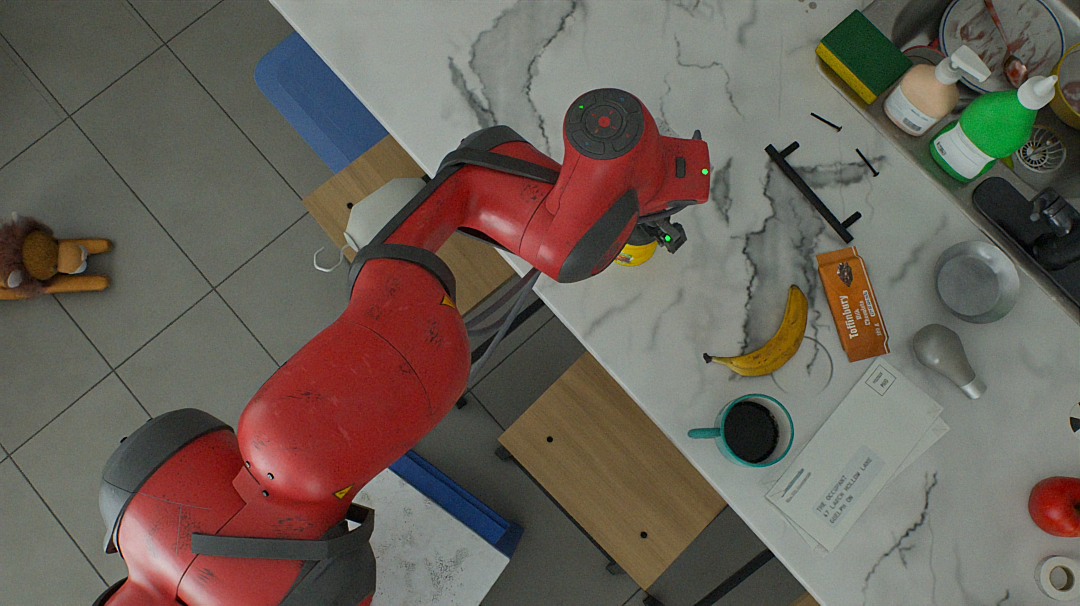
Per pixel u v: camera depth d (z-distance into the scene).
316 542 0.558
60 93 2.162
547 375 2.023
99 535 1.948
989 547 1.057
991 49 1.401
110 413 2.003
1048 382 1.098
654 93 1.176
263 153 2.131
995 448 1.081
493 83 1.178
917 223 1.140
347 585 0.573
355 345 0.585
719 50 1.189
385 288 0.636
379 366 0.580
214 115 2.151
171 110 2.153
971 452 1.080
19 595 1.922
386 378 0.579
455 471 1.979
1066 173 1.347
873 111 1.169
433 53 1.187
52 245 1.952
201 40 2.192
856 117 1.169
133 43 2.190
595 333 1.109
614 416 1.351
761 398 1.018
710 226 1.138
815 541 1.055
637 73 1.181
